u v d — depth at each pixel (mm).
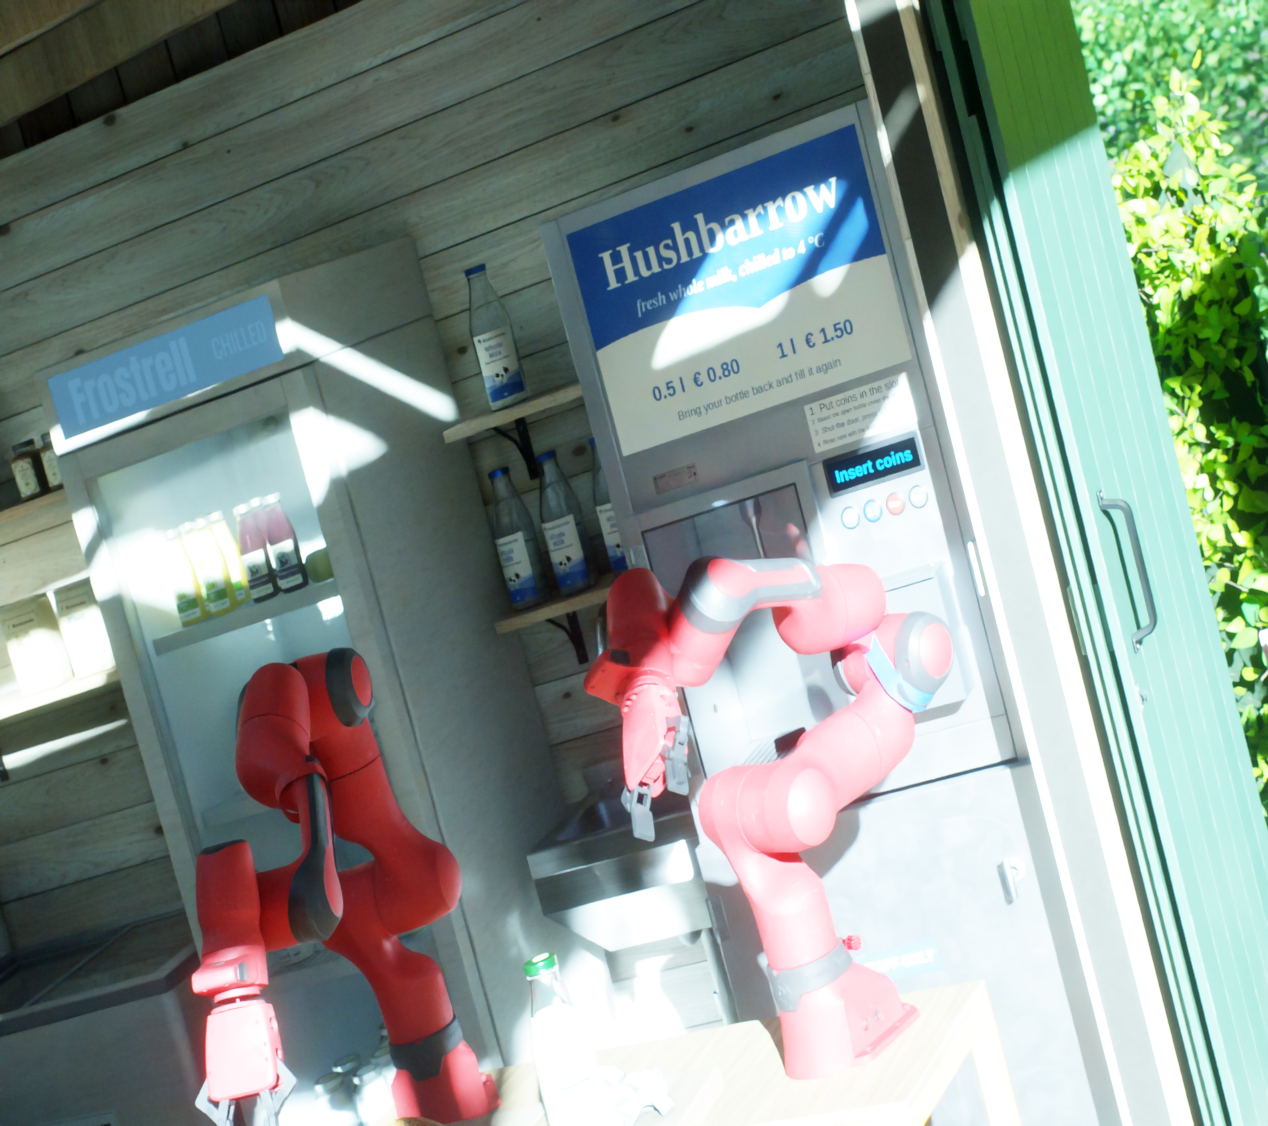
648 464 4309
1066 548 3862
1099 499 3867
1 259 5459
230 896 3225
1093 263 4247
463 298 5061
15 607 5374
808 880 3442
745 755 4566
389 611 4621
